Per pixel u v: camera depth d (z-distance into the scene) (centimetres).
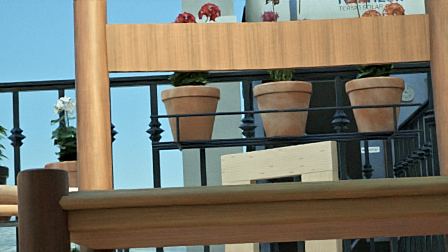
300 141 323.6
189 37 122.0
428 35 122.7
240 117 395.0
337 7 512.1
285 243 609.0
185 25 122.1
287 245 610.0
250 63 122.7
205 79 320.8
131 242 101.0
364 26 123.1
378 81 311.6
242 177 214.9
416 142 438.0
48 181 77.8
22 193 78.1
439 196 80.5
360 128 316.2
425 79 503.3
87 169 116.5
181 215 79.2
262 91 314.0
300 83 313.0
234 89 396.2
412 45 122.7
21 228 77.9
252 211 79.5
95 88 118.3
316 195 79.3
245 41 122.9
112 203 78.3
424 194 80.2
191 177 392.5
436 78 121.3
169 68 121.3
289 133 313.0
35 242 77.2
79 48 119.5
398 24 123.0
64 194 78.4
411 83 505.9
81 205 78.2
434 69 121.6
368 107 309.6
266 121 315.4
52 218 77.5
